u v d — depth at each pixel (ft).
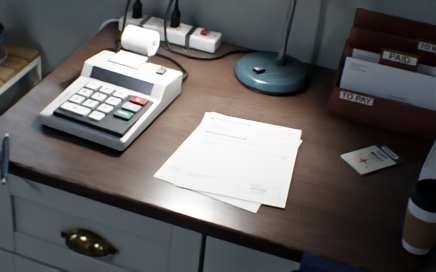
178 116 4.365
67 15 5.644
